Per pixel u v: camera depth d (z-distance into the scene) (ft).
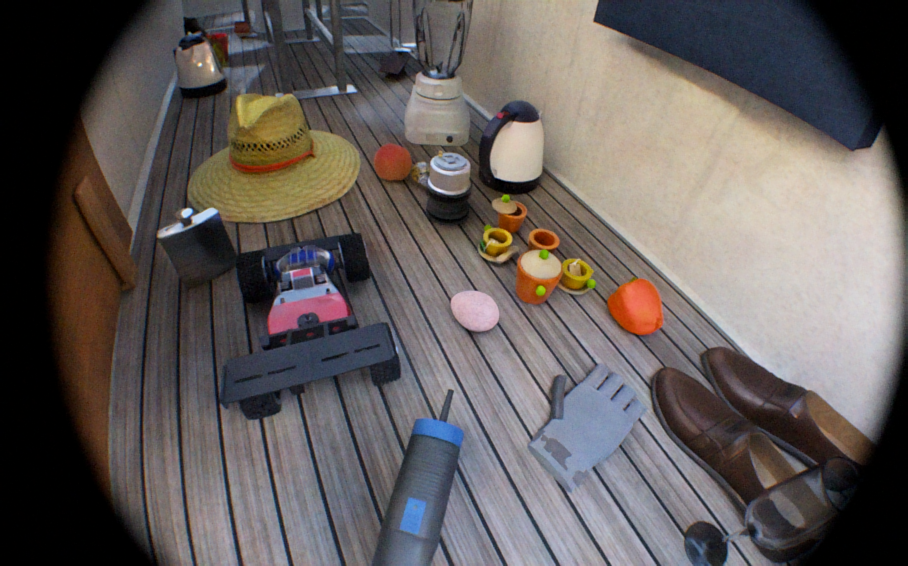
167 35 4.030
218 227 1.809
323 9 6.957
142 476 1.217
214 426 1.406
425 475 1.057
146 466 1.246
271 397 1.352
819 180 1.520
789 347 1.832
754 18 1.266
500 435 1.532
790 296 1.774
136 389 1.450
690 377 1.690
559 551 1.249
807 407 1.470
